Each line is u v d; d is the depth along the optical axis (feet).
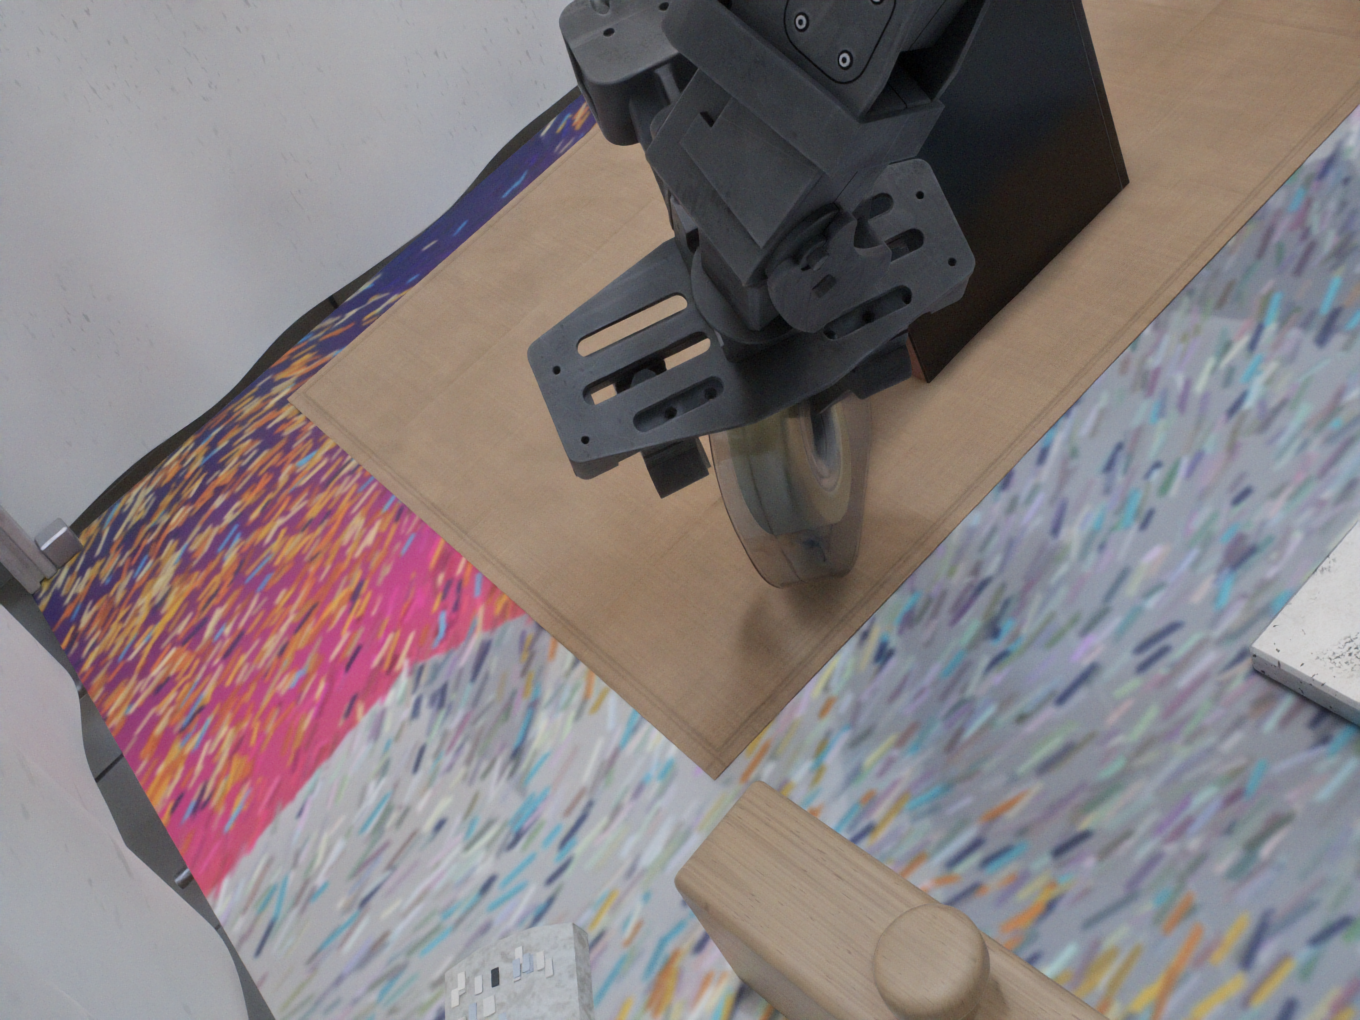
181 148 3.108
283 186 3.231
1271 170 2.331
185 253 3.166
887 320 1.697
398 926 2.091
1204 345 2.157
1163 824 1.706
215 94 3.093
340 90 3.193
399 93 3.271
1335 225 2.201
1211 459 2.017
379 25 3.208
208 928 2.190
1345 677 1.681
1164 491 2.016
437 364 2.997
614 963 1.899
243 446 3.117
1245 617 1.836
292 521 2.859
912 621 2.055
